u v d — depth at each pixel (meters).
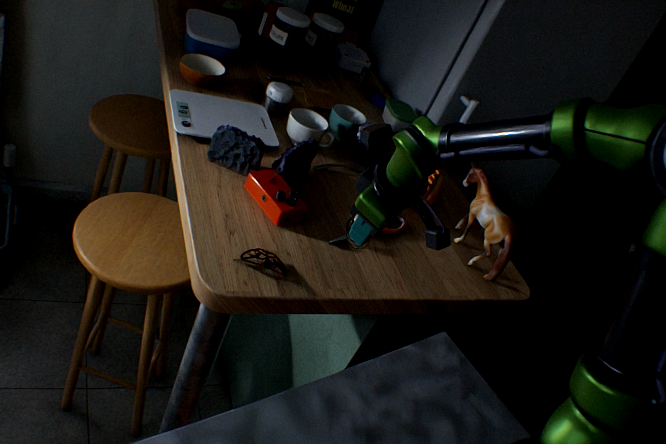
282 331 1.343
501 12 1.272
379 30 1.745
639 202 2.999
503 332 2.474
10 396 1.352
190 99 1.098
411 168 0.610
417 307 0.932
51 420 1.356
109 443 1.381
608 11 1.370
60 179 1.920
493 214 1.014
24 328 1.529
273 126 1.186
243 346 1.589
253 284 0.791
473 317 1.088
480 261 1.095
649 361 0.385
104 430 1.403
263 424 0.635
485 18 1.297
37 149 1.807
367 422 0.697
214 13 1.427
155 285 1.061
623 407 0.384
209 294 0.757
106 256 1.064
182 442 0.575
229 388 1.676
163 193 1.594
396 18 1.659
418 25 1.551
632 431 0.389
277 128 1.186
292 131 1.124
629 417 0.385
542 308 2.767
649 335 0.380
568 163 0.450
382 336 1.020
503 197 1.770
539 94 1.502
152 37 1.687
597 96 1.586
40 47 1.577
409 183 0.636
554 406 2.210
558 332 2.654
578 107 0.432
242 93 1.251
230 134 0.949
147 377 1.302
